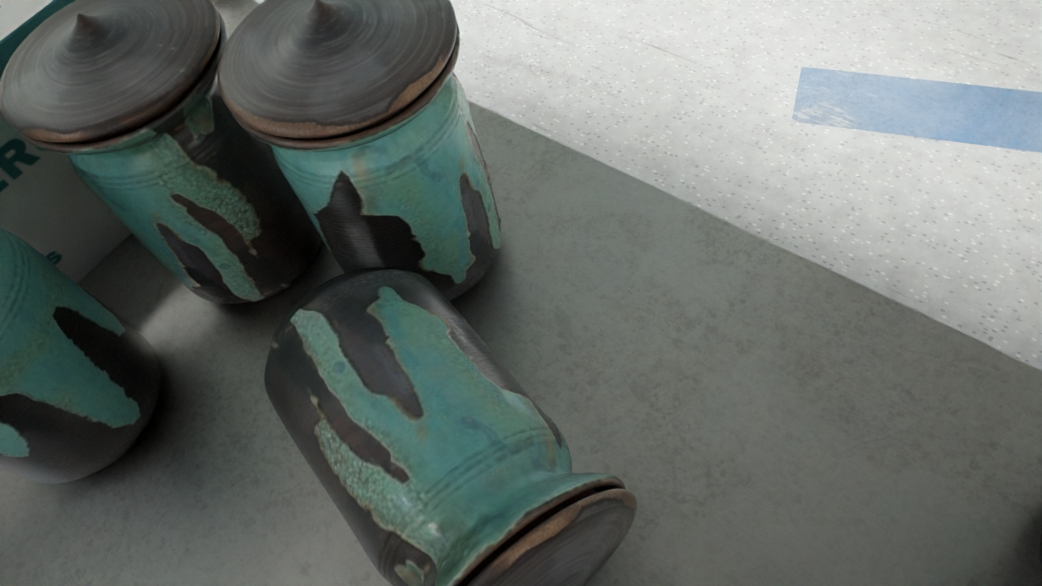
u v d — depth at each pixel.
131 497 0.409
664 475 0.371
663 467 0.374
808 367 0.389
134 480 0.414
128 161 0.350
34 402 0.349
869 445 0.364
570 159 0.486
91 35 0.329
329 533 0.382
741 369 0.394
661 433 0.383
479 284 0.447
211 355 0.449
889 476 0.355
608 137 0.757
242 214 0.396
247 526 0.390
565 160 0.487
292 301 0.461
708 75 0.780
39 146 0.331
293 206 0.428
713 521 0.356
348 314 0.325
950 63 0.740
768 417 0.379
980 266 0.622
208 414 0.428
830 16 0.799
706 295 0.420
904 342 0.388
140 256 0.499
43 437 0.365
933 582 0.329
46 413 0.357
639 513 0.364
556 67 0.820
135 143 0.331
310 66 0.307
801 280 0.416
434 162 0.343
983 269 0.620
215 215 0.386
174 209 0.372
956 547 0.335
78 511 0.409
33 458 0.373
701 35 0.813
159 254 0.411
